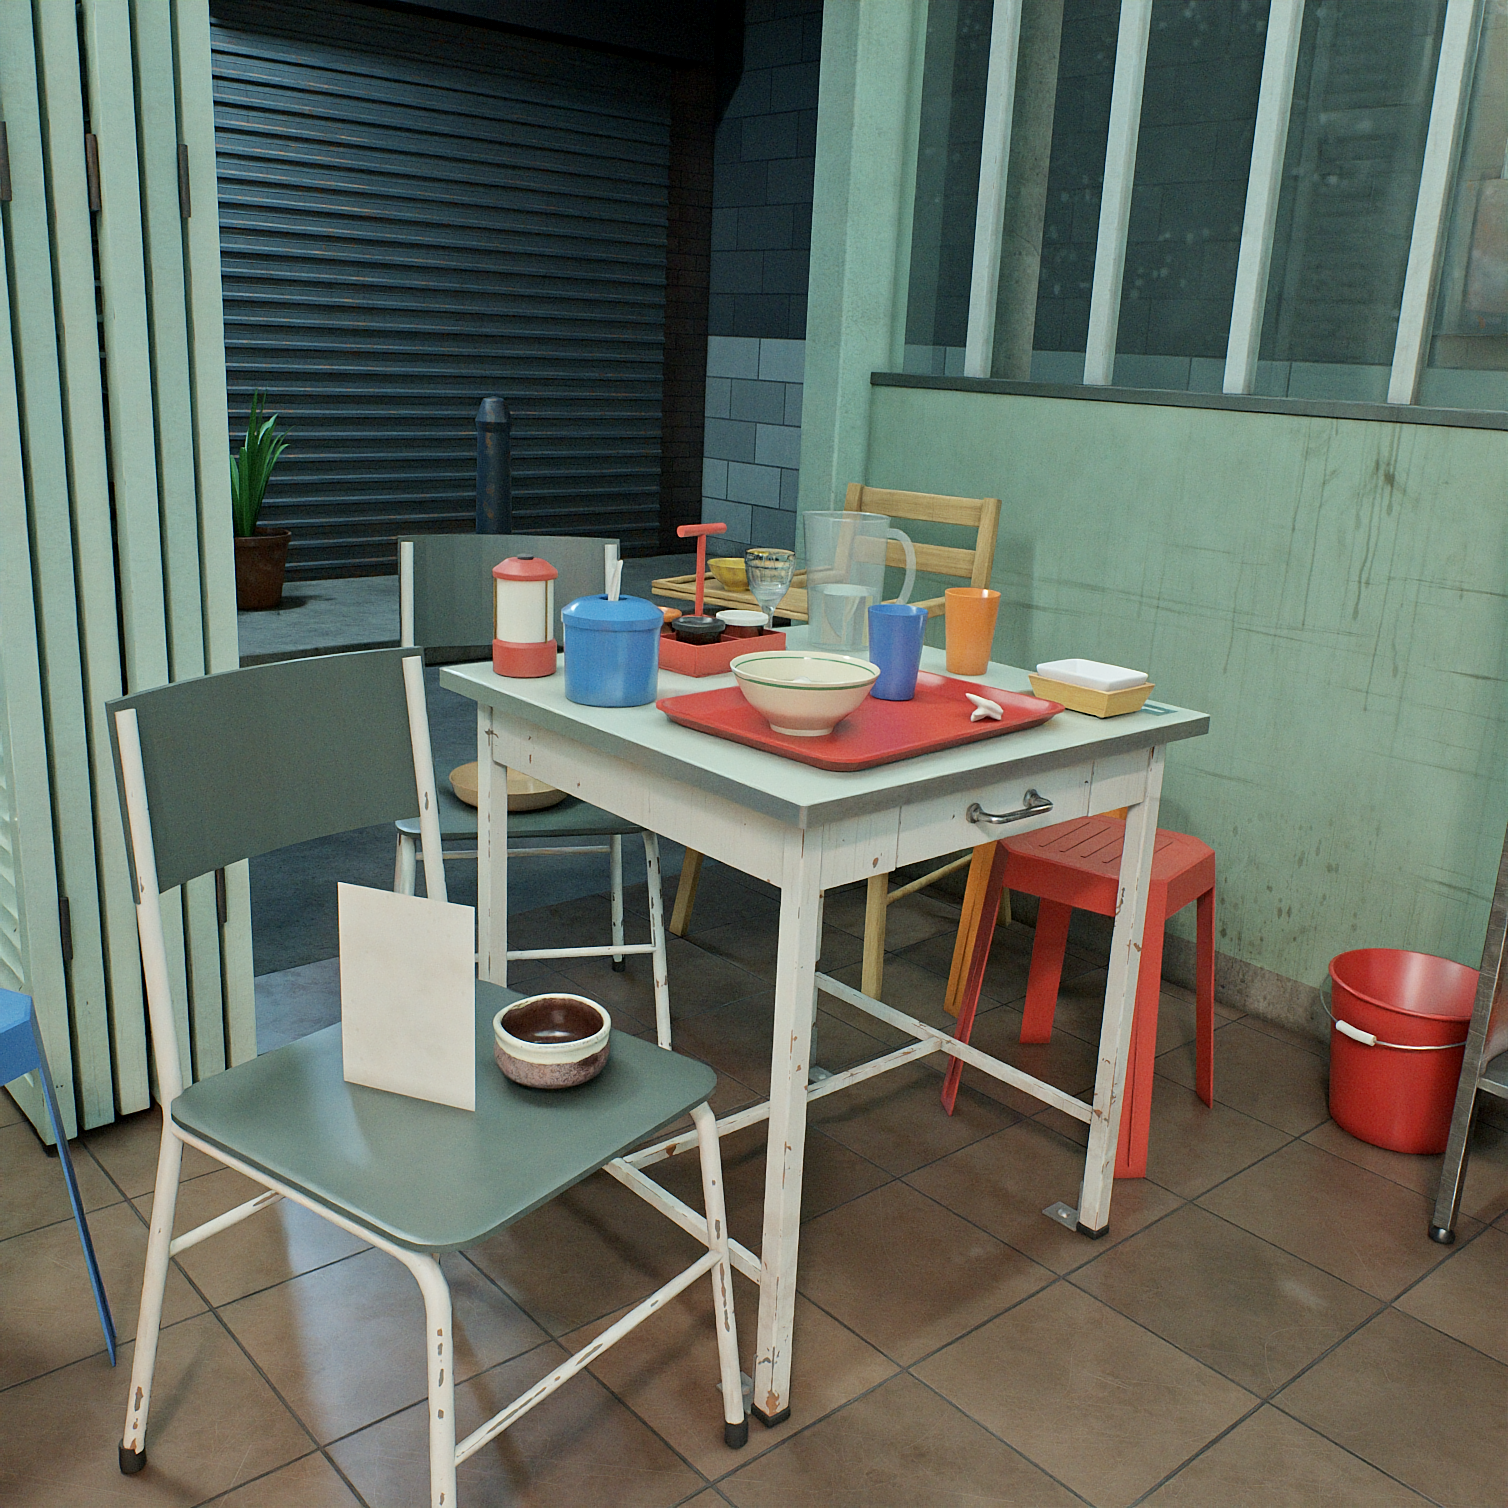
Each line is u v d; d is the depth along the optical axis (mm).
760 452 7260
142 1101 2227
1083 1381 1769
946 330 6269
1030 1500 1581
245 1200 2051
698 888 3299
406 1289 1878
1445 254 4578
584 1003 1536
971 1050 2197
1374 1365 1822
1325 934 2650
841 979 2860
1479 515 2348
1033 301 4357
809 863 1499
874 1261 1982
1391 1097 2298
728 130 7113
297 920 3017
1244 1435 1692
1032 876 2236
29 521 1954
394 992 1430
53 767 2028
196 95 1955
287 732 1557
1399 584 2460
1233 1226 2102
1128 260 5560
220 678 1486
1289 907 2696
